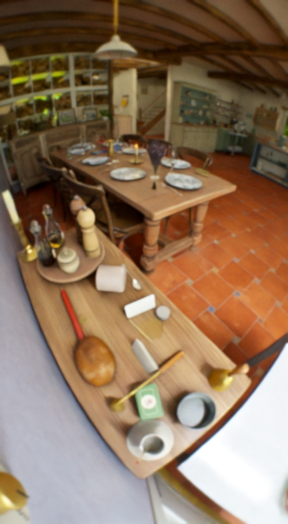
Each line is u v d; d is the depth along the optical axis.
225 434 0.353
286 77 1.815
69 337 0.497
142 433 0.301
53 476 0.096
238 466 0.273
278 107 4.027
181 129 4.227
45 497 0.061
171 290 1.598
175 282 1.656
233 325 1.351
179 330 0.518
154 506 0.212
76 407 0.370
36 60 1.672
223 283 1.645
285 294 1.534
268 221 2.453
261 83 2.740
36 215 2.453
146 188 1.223
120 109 5.453
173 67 3.128
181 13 0.855
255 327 1.323
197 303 1.504
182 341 0.495
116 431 0.330
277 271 1.746
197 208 1.572
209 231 2.191
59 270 0.625
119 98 5.166
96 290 0.614
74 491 0.095
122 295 0.602
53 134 2.524
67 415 0.277
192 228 1.734
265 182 3.748
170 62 2.769
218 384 0.380
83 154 1.944
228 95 4.579
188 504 0.426
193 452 0.340
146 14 0.955
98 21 1.088
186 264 1.807
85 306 0.570
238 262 1.834
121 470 0.256
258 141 3.572
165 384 0.413
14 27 0.691
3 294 0.347
